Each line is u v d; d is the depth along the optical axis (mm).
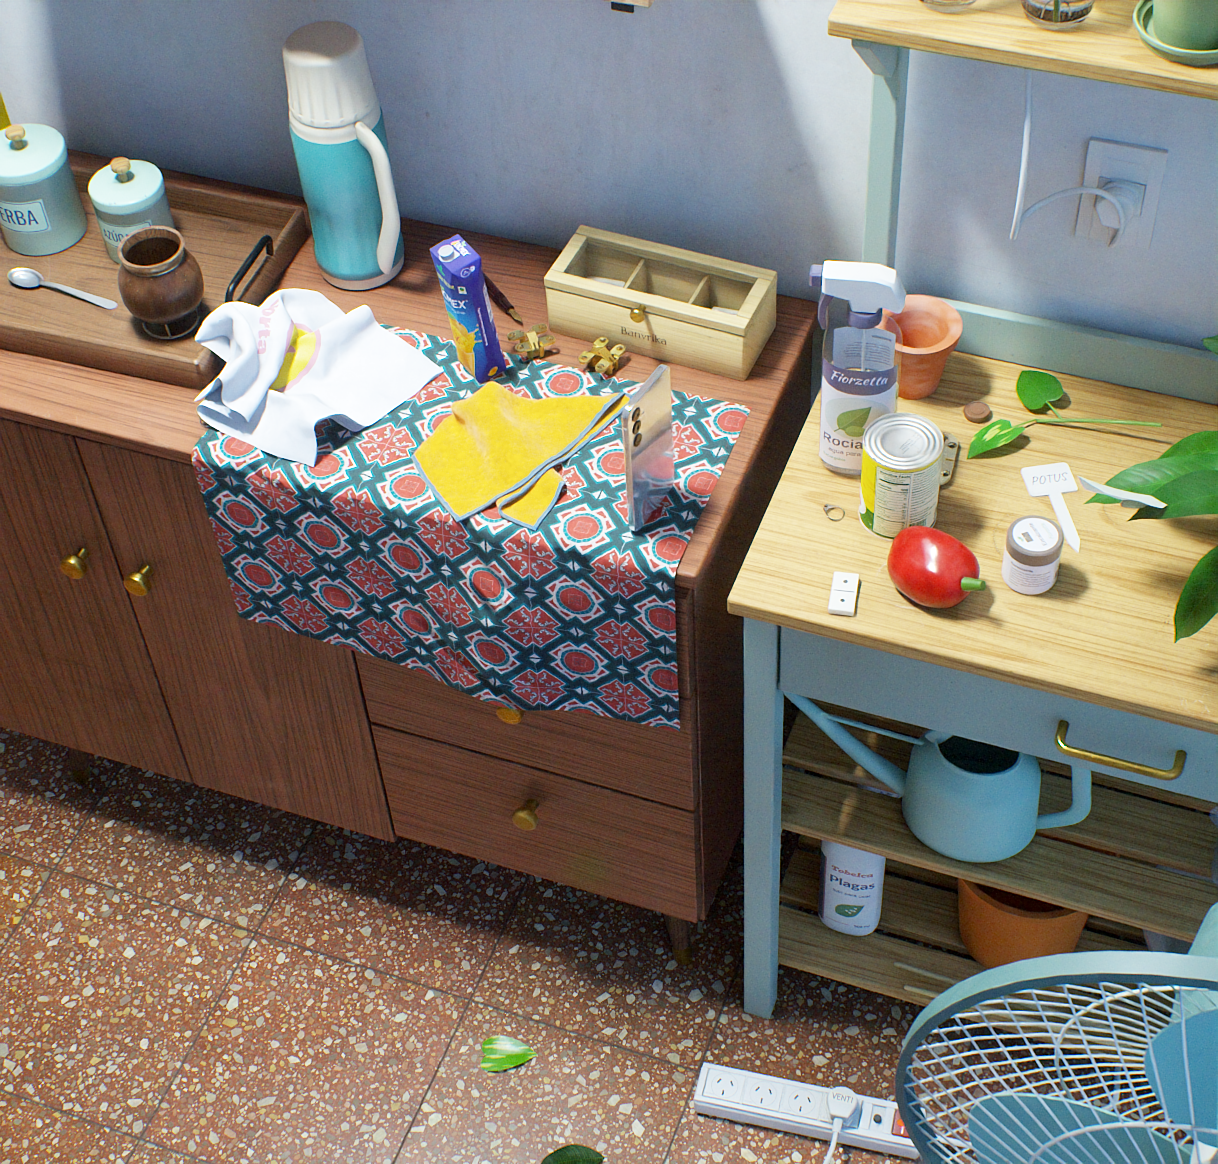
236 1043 2535
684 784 2193
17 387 2147
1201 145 1896
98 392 2136
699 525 1968
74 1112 2482
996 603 1911
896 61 1889
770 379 2102
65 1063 2527
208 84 2294
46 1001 2588
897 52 1882
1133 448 2039
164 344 2171
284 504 2065
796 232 2145
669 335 2096
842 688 1992
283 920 2652
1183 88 1671
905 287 2147
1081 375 2107
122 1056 2530
